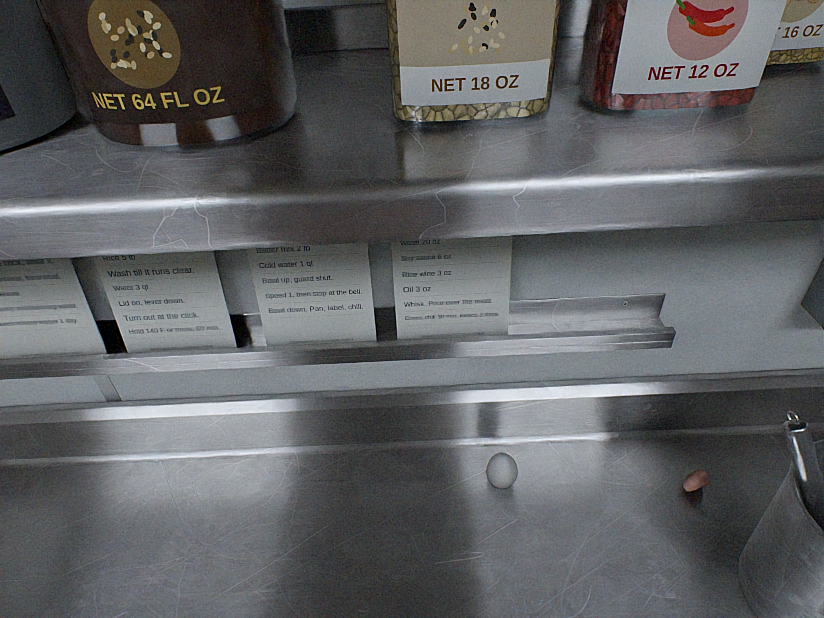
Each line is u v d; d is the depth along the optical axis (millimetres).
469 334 671
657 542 672
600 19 301
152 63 268
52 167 294
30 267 619
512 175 260
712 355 748
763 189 262
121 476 788
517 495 733
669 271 659
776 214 271
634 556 660
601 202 264
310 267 624
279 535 703
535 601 623
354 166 275
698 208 268
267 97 303
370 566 665
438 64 287
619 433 799
